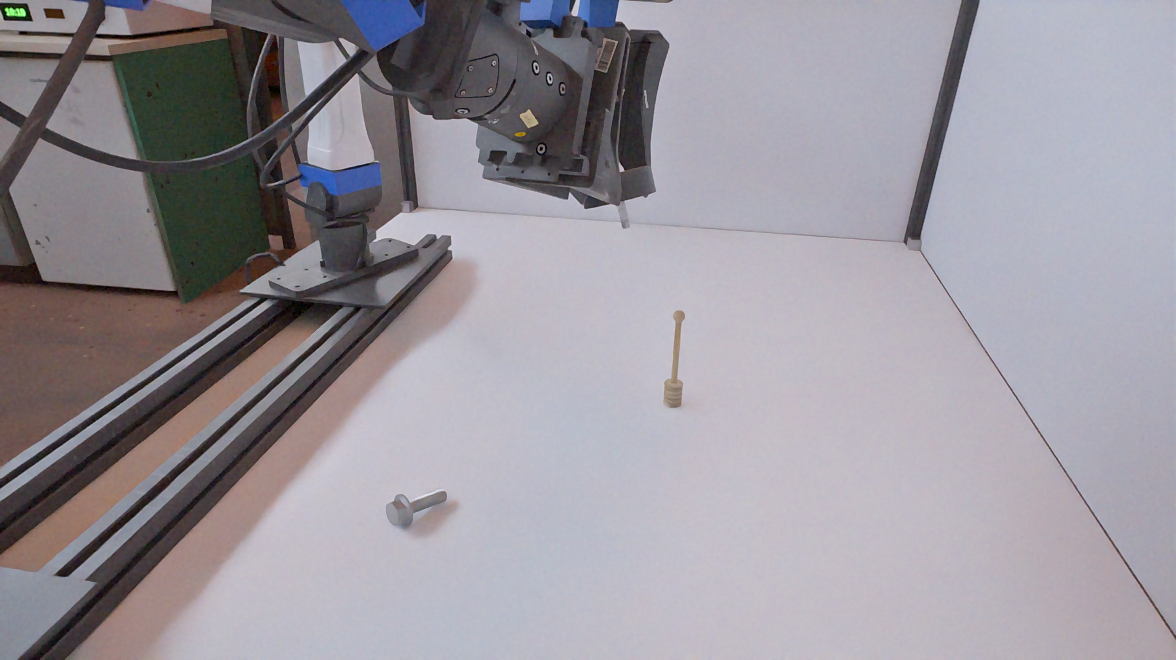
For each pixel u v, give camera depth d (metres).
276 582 0.540
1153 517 0.542
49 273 2.718
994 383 0.811
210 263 2.795
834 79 1.130
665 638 0.499
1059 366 0.701
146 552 0.544
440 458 0.676
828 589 0.540
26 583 0.479
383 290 0.907
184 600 0.525
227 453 0.623
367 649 0.489
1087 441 0.640
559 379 0.807
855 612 0.521
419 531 0.590
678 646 0.493
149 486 0.575
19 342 2.394
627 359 0.850
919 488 0.646
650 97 0.583
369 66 1.471
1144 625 0.516
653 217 1.288
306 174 0.878
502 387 0.791
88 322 2.529
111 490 0.632
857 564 0.563
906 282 1.067
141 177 2.472
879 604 0.528
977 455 0.691
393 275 0.951
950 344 0.893
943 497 0.636
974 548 0.581
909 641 0.500
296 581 0.541
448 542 0.579
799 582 0.546
